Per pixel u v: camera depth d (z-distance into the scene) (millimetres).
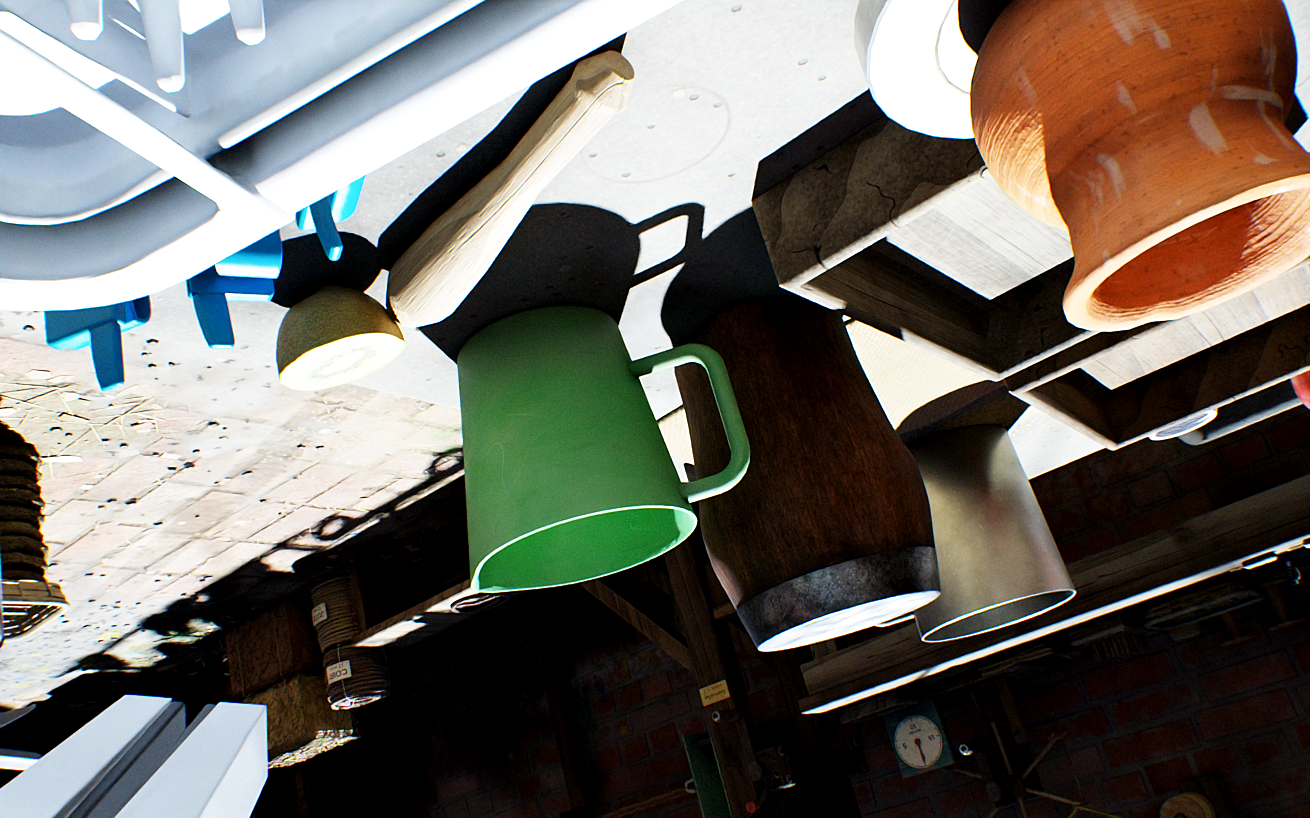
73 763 151
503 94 339
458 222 493
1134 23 334
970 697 3014
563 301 616
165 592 3399
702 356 610
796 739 3369
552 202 529
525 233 547
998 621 1050
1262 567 2621
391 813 4655
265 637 3731
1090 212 354
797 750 3366
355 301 524
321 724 3602
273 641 3704
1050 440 1104
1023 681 3317
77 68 333
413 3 318
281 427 2620
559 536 666
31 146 357
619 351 623
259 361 593
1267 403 2116
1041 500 3371
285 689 3647
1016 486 977
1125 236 332
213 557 3258
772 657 3456
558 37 324
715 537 663
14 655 3549
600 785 4097
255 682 3725
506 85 336
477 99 338
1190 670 3077
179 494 2814
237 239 365
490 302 597
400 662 4756
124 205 368
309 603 3745
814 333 676
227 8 327
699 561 3192
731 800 2985
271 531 3183
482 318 610
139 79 327
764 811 2935
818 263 544
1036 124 355
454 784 4487
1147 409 976
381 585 3604
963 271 688
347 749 4853
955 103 432
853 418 652
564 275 592
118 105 308
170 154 326
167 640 3810
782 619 634
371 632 3455
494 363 604
